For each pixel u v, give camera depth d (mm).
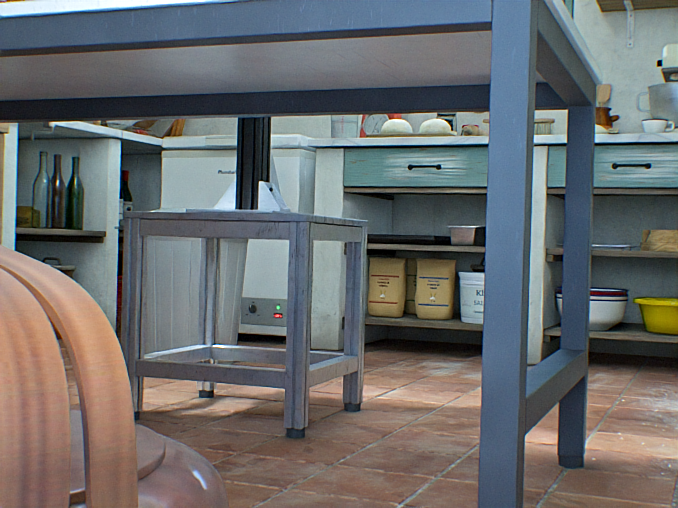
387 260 3813
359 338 2346
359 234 2329
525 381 1183
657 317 3343
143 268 2167
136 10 1342
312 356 2390
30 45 1407
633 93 3881
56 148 4039
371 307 3802
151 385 2686
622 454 1945
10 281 449
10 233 3401
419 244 3624
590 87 1749
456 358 3565
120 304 4184
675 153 3232
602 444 2040
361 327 2358
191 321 3067
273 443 1953
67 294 450
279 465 1762
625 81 3894
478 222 4120
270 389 2675
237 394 2570
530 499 1572
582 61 1624
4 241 3374
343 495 1563
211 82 1946
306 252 2005
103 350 427
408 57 1633
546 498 1591
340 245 3703
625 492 1636
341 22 1231
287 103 2025
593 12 3942
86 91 2113
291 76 1850
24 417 392
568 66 1464
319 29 1242
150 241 3062
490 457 1160
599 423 2306
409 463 1808
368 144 3617
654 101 3441
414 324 3620
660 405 2592
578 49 1529
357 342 2347
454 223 4160
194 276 3056
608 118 3797
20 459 390
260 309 3898
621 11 3900
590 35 3947
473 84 1881
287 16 1259
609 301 3375
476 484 1661
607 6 3832
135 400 2151
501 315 1156
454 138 3491
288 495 1552
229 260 3120
